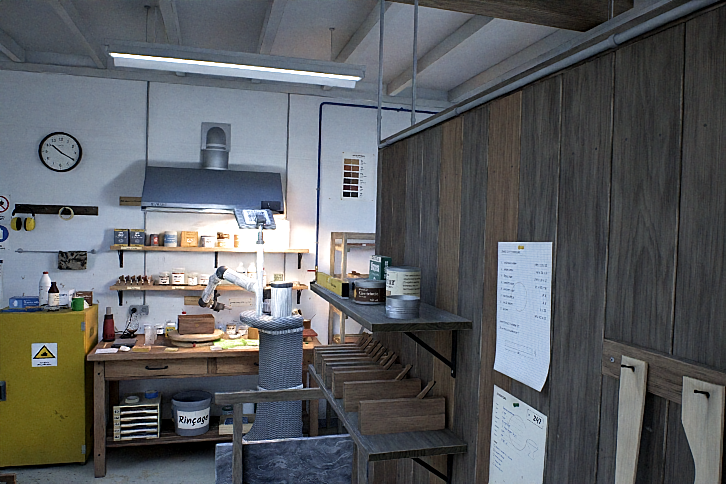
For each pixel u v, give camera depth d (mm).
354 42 3443
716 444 654
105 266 4129
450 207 1511
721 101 694
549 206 1062
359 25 3317
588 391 938
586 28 2713
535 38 3438
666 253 780
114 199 4127
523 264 1147
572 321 986
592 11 2598
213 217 4338
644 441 810
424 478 1653
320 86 4533
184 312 4204
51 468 3669
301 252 4350
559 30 3259
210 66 3277
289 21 3279
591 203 942
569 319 995
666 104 783
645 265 819
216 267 4355
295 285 4385
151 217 4207
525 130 1149
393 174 2002
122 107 4116
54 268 4029
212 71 3304
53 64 3969
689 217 741
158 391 4079
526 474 1115
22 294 3974
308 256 4564
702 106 722
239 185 4061
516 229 1179
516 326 1168
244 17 3228
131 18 3269
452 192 1500
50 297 3678
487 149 1311
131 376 3617
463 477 1398
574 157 989
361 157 4654
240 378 4447
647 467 803
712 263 704
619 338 869
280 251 4302
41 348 3605
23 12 3178
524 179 1150
